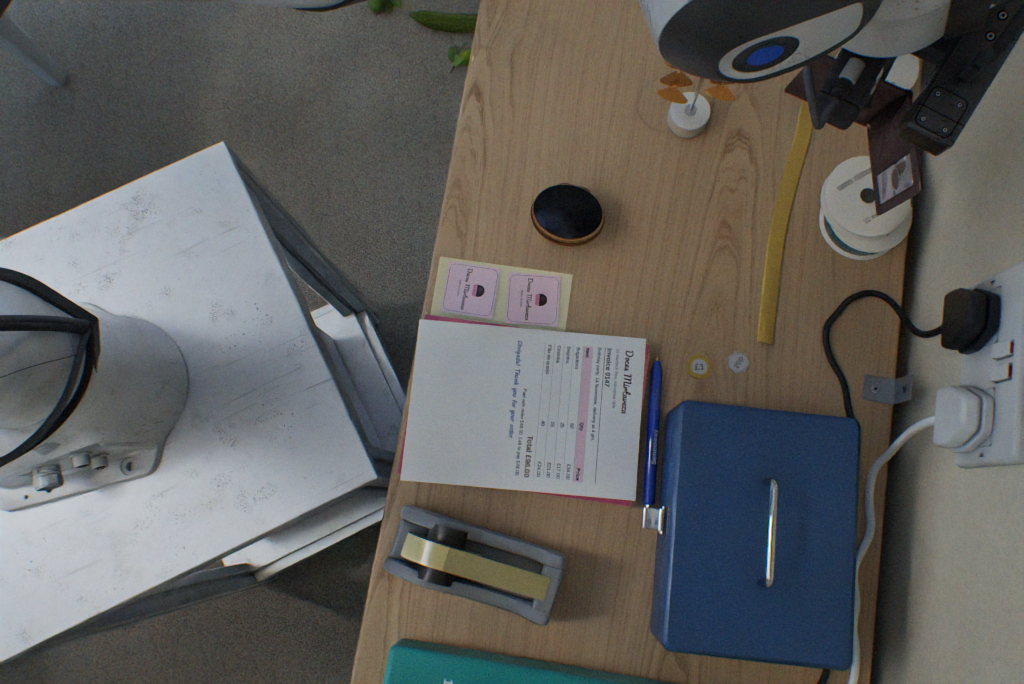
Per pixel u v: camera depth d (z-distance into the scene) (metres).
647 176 0.803
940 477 0.685
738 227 0.794
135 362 0.744
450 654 0.681
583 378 0.754
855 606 0.727
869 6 0.388
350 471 0.803
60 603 0.781
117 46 1.696
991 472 0.607
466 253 0.789
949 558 0.649
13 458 0.587
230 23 1.705
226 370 0.820
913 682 0.676
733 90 0.819
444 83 1.683
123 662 1.485
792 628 0.655
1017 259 0.617
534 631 0.728
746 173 0.804
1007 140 0.660
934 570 0.671
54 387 0.631
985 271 0.663
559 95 0.818
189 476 0.802
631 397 0.751
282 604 1.503
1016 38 0.486
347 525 1.384
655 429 0.750
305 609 1.501
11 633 0.776
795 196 0.800
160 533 0.792
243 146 1.658
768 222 0.795
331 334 1.437
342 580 1.510
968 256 0.697
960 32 0.468
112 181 1.644
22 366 0.579
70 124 1.666
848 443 0.680
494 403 0.749
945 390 0.629
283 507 0.797
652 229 0.794
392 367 1.439
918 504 0.718
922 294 0.777
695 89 0.819
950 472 0.669
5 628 0.777
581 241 0.770
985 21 0.459
